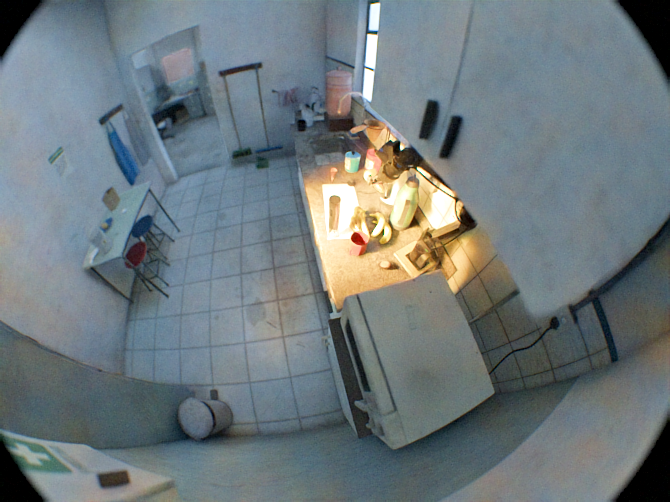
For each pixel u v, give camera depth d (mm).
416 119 450
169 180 2739
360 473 396
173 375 1310
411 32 322
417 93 408
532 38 100
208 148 3370
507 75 178
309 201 1185
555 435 143
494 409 460
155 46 2683
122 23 673
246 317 1669
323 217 1114
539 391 358
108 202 1315
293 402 1299
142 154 1989
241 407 1244
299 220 2288
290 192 2554
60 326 658
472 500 130
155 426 681
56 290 695
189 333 1544
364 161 1435
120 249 1135
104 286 1305
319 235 1045
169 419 827
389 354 521
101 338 1096
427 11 241
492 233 314
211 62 1670
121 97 1380
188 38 2963
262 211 2368
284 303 1755
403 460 406
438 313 583
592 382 171
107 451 275
